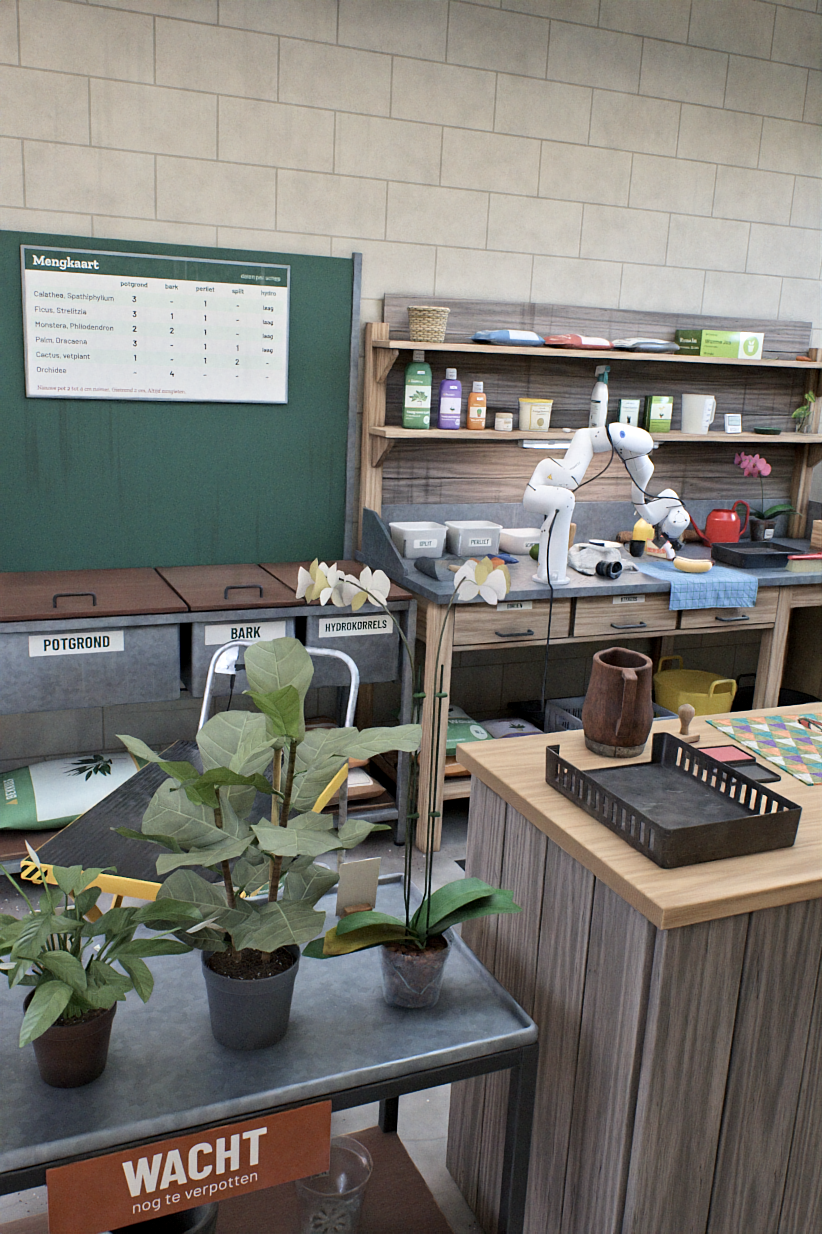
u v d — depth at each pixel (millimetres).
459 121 3787
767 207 4384
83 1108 1368
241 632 3266
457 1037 1545
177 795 1489
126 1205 1333
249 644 2849
